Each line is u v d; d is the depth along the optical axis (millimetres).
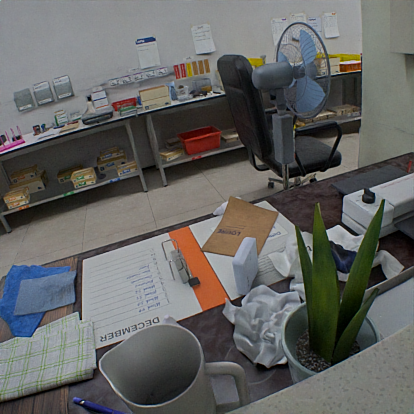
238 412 193
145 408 281
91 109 2634
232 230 817
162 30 2875
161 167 2873
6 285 729
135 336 367
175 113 3304
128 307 632
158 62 3002
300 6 3149
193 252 766
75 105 2941
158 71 2980
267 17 3111
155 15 2788
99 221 2576
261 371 465
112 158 2984
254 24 3109
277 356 467
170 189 2897
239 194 2591
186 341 375
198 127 3455
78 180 2717
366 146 1388
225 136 3182
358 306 339
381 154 1306
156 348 391
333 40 3449
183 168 3309
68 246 2303
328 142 3333
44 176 2944
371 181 863
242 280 589
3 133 2816
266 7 3056
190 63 3040
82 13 2575
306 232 708
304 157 1970
